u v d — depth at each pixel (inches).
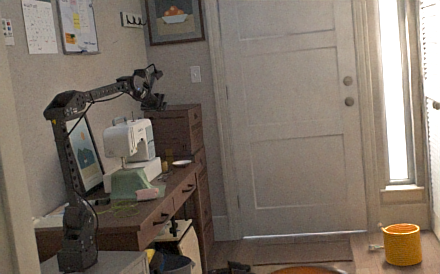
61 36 108.22
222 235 167.29
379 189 159.23
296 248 153.69
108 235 85.53
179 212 150.43
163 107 94.44
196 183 127.28
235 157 163.80
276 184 163.59
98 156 114.97
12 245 34.91
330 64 156.39
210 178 165.80
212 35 158.97
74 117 109.06
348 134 158.19
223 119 162.12
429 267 132.32
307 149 160.80
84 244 74.47
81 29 117.47
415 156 156.46
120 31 142.47
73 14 114.09
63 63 108.49
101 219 88.88
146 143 115.44
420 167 156.71
